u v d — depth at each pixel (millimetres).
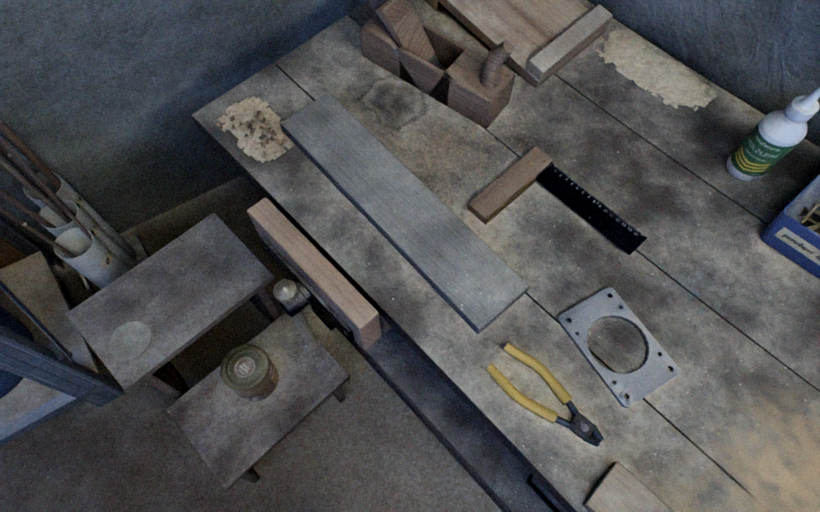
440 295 785
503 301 761
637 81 947
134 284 1263
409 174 844
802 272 808
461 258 787
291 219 854
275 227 830
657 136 903
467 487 1506
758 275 806
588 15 950
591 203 841
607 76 952
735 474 699
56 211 1299
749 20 853
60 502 1495
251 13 1456
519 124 912
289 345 1433
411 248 793
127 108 1472
